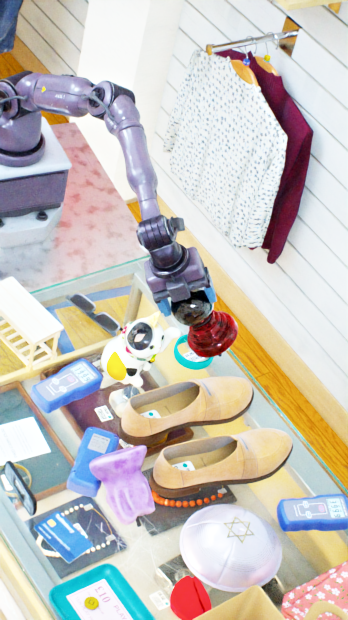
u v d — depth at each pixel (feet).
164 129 11.731
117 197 8.429
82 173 8.553
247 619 4.900
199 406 6.448
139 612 5.603
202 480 6.157
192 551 5.872
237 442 6.221
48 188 7.769
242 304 11.422
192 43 10.869
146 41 10.893
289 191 9.948
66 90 6.844
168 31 10.963
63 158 7.721
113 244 8.059
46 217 7.897
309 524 6.095
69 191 8.378
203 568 5.822
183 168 10.827
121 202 8.398
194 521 6.006
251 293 11.269
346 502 6.220
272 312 11.060
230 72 9.763
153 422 6.264
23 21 13.674
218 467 6.146
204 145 10.420
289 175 9.862
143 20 10.729
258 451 6.324
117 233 8.149
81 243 8.006
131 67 11.154
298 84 9.737
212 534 5.864
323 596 5.823
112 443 6.222
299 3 8.428
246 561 5.804
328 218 9.934
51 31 13.152
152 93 11.474
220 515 5.953
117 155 11.880
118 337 6.580
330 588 5.866
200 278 6.319
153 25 10.790
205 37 10.664
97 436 6.238
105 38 11.406
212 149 10.304
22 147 7.504
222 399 6.554
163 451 6.082
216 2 10.357
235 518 5.921
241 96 9.729
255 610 4.813
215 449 6.375
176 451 6.208
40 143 7.657
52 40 13.194
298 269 10.513
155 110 11.684
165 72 11.360
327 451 10.547
